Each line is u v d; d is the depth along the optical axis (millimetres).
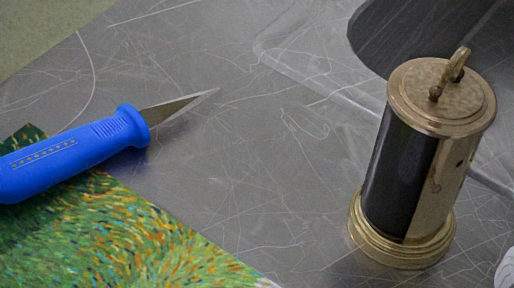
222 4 607
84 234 461
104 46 566
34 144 474
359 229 472
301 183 504
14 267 442
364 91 558
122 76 549
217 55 571
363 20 628
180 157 508
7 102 524
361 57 658
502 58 868
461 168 433
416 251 463
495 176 517
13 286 435
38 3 2015
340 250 474
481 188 515
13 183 453
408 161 425
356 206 480
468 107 410
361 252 474
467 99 414
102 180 486
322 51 580
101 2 2039
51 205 471
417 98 411
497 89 836
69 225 464
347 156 522
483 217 500
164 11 596
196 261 456
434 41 800
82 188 481
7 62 1873
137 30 580
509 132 797
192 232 468
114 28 579
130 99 536
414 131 412
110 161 501
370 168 460
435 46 810
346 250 474
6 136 506
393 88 418
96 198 477
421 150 417
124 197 480
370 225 468
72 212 469
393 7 669
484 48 876
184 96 529
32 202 471
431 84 419
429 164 422
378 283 462
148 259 454
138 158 504
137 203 478
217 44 578
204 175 501
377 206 458
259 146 520
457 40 866
